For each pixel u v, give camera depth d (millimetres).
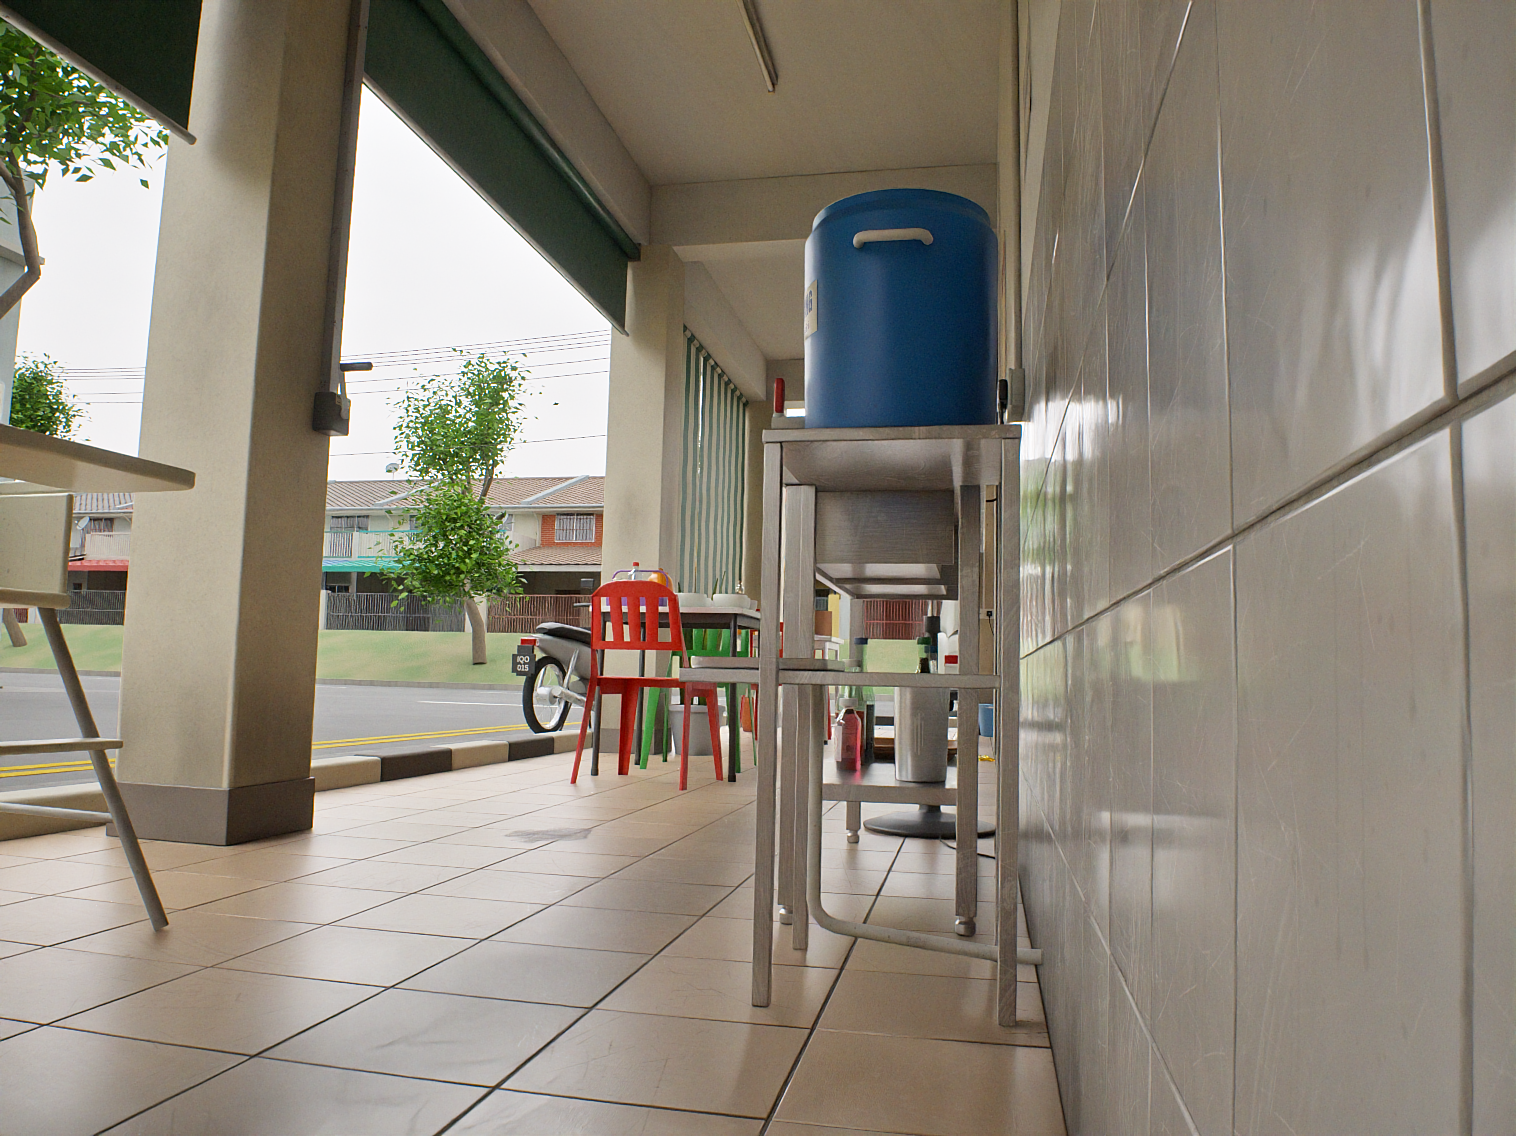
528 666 7212
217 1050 1217
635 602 4398
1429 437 229
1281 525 347
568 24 4867
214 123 2824
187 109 2780
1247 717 390
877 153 6040
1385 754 253
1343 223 282
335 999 1430
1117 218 759
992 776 5206
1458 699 214
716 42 4993
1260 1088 357
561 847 2775
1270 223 355
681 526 7881
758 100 5505
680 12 4763
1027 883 2072
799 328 9152
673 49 5057
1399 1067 238
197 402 2747
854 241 1543
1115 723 769
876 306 1554
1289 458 336
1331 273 293
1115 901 752
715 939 1841
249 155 2789
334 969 1575
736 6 4710
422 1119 1053
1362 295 269
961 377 1556
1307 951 311
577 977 1582
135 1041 1228
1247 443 390
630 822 3286
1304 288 318
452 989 1499
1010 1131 1063
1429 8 226
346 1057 1215
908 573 2376
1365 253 266
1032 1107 1125
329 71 3001
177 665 2685
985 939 1879
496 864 2499
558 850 2727
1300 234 321
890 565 2221
